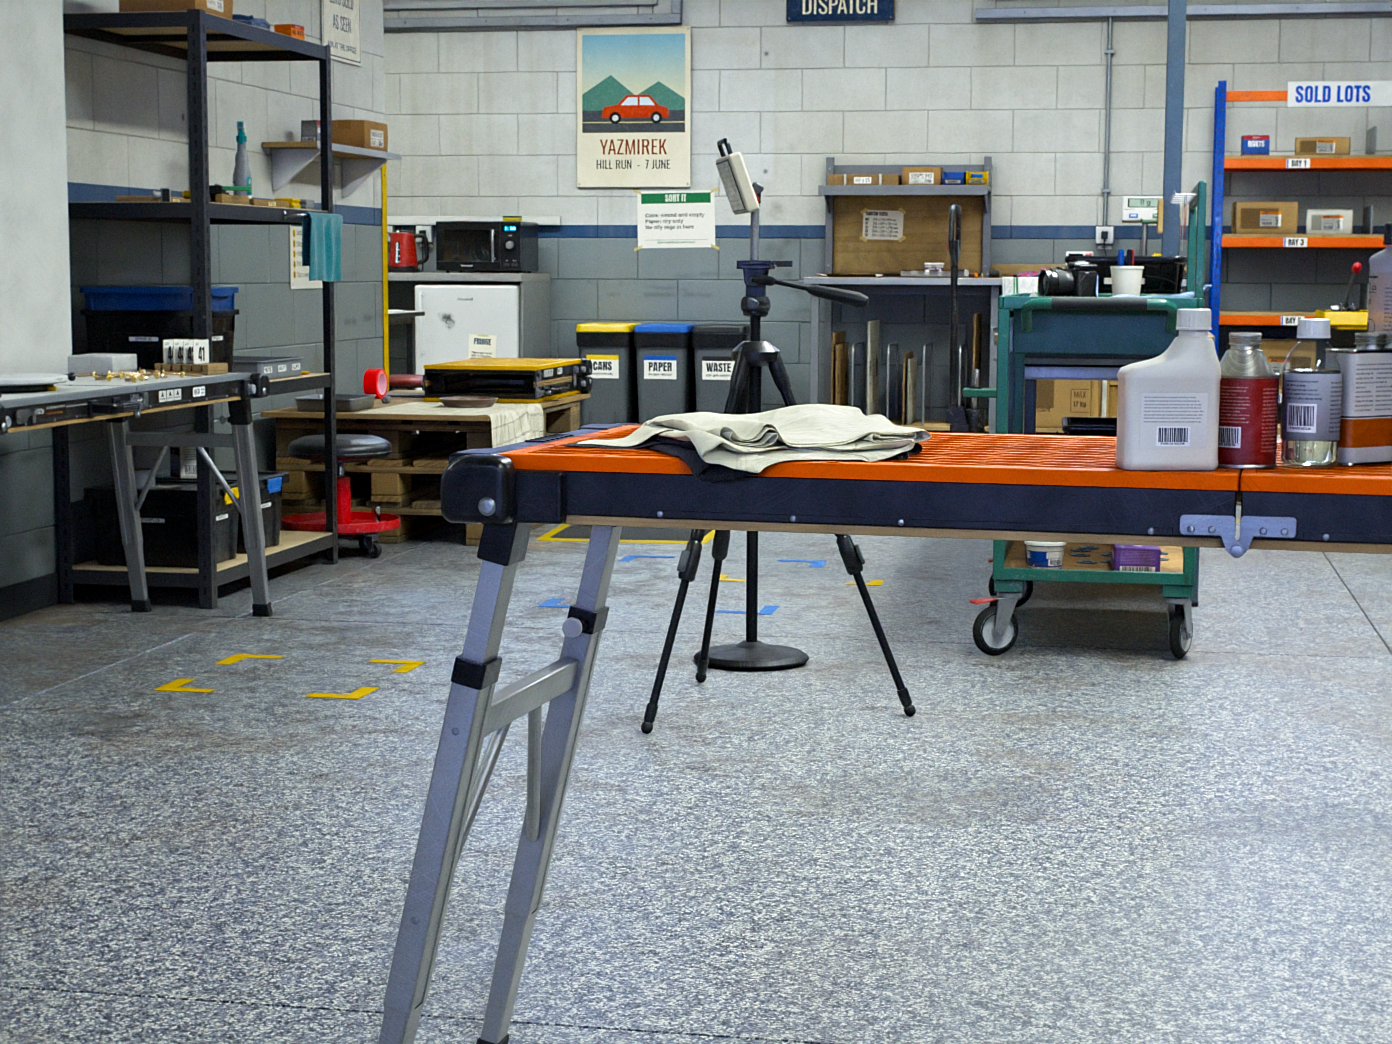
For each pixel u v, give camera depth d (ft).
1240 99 35.763
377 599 20.894
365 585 21.811
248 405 19.217
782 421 7.494
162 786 13.337
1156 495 6.535
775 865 11.636
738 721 15.338
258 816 12.620
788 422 7.449
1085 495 6.590
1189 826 12.496
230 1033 9.045
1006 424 17.711
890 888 11.214
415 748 14.426
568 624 8.207
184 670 17.172
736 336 37.805
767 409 39.257
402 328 40.353
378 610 20.224
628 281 39.465
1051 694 16.371
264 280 25.248
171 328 20.243
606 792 13.239
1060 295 18.023
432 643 18.462
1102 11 37.285
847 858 11.781
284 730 14.966
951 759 14.178
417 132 39.881
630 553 24.362
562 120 39.364
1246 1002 9.491
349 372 28.074
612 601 20.841
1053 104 37.755
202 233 19.859
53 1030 9.071
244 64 24.515
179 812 12.704
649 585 21.906
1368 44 36.706
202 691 16.298
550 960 10.020
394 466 24.976
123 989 9.589
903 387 36.979
